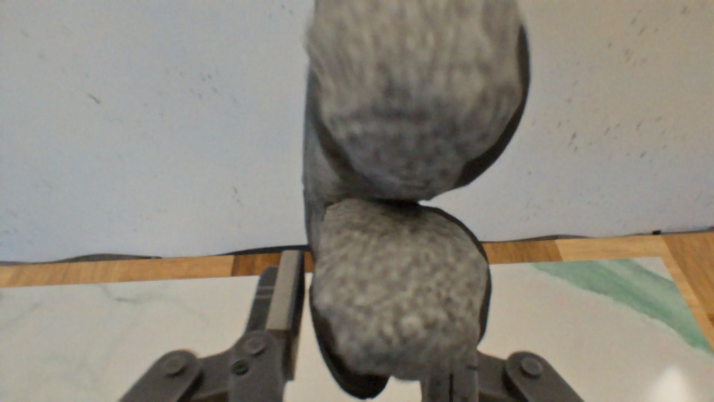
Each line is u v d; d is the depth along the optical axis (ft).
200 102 1.451
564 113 1.525
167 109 1.452
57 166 1.647
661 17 1.272
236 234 2.044
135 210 1.841
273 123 1.540
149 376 0.334
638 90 1.483
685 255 2.085
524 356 0.361
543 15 1.259
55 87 1.354
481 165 0.175
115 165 1.626
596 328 1.857
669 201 1.984
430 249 0.194
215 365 0.364
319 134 0.172
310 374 1.757
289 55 1.328
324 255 0.220
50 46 1.248
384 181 0.176
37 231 1.950
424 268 0.189
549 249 2.119
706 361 1.762
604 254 2.096
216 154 1.641
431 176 0.171
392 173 0.169
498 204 1.930
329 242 0.220
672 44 1.350
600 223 2.073
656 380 1.719
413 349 0.185
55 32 1.217
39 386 1.744
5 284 2.048
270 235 2.085
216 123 1.527
